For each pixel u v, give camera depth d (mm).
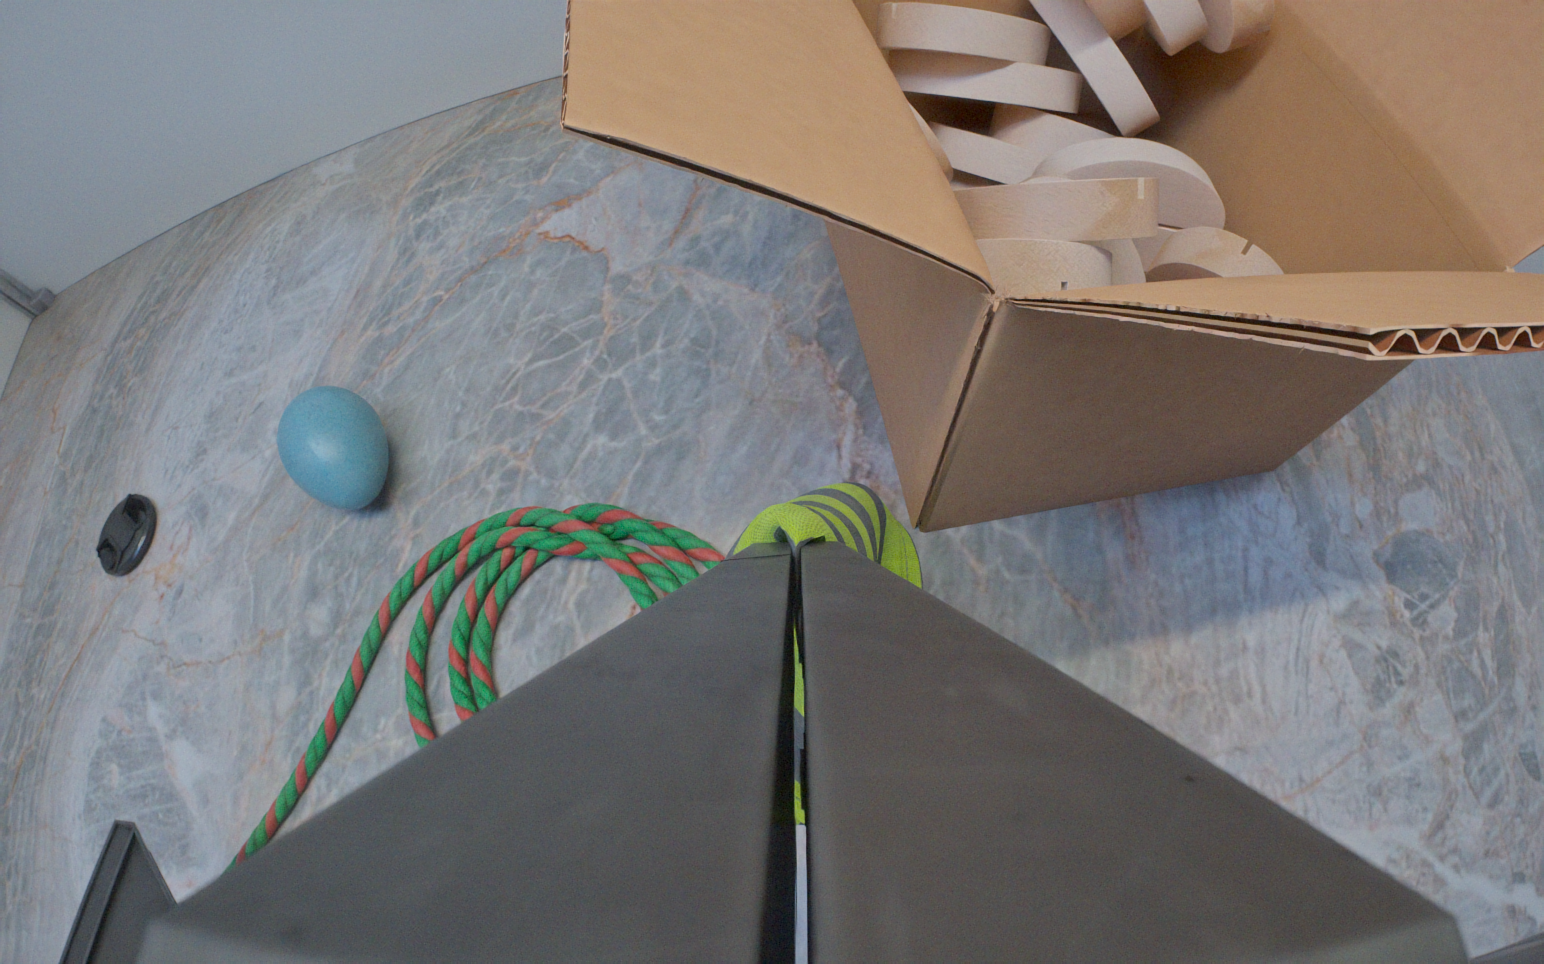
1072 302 120
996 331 156
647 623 52
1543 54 107
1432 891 221
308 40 352
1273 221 244
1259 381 196
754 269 354
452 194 407
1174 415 215
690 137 100
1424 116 151
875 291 267
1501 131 128
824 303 343
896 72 267
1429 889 221
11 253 398
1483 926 210
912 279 206
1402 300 72
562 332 353
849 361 330
